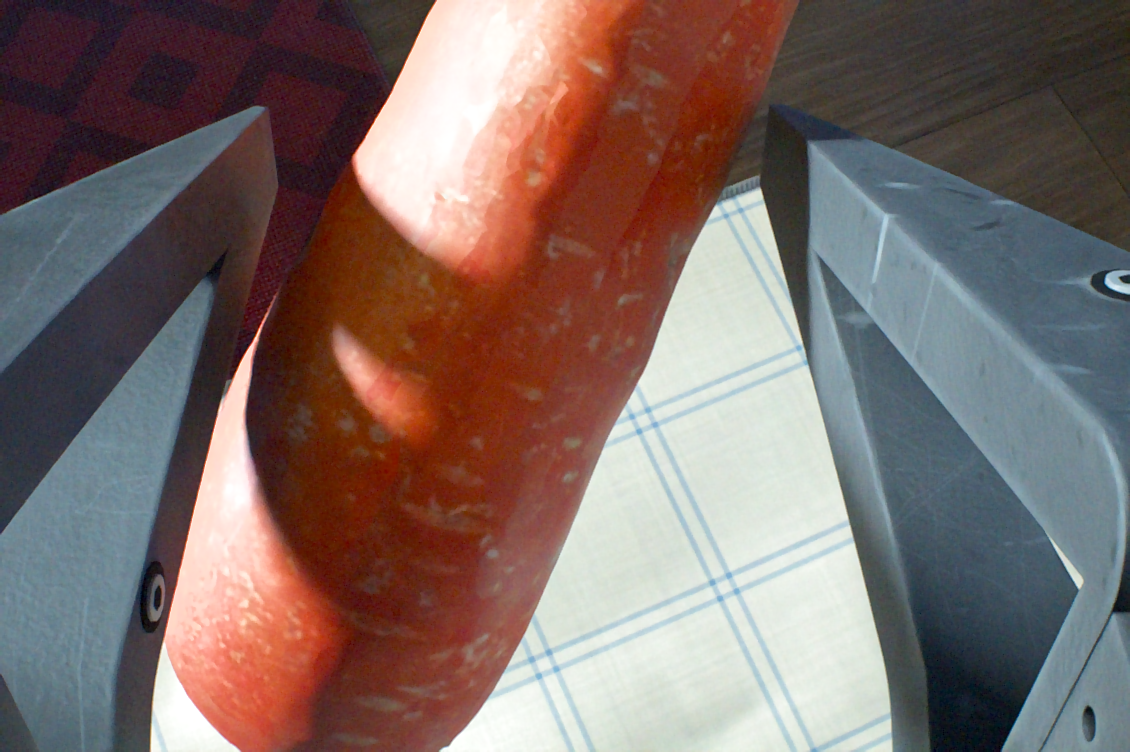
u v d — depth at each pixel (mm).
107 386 101
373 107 1313
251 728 137
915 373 124
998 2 1369
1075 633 81
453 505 131
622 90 125
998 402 91
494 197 126
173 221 113
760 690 344
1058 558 114
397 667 134
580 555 359
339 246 132
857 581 355
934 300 101
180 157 123
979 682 108
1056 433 82
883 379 123
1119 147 1299
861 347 125
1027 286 96
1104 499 77
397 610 132
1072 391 81
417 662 135
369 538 130
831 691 344
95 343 97
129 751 109
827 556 358
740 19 129
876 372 124
